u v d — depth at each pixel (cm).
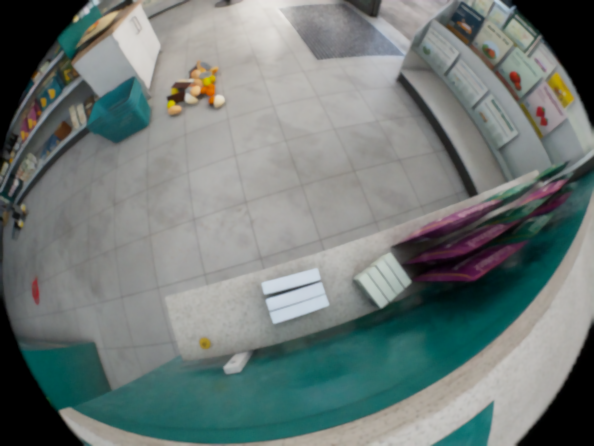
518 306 13.3
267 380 21.1
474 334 14.2
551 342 8.0
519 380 7.7
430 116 117.4
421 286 33.8
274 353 30.9
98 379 71.2
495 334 12.1
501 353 9.4
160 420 12.6
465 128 107.1
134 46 93.3
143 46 107.3
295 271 34.6
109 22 57.0
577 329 7.4
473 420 7.4
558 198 22.9
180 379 24.8
